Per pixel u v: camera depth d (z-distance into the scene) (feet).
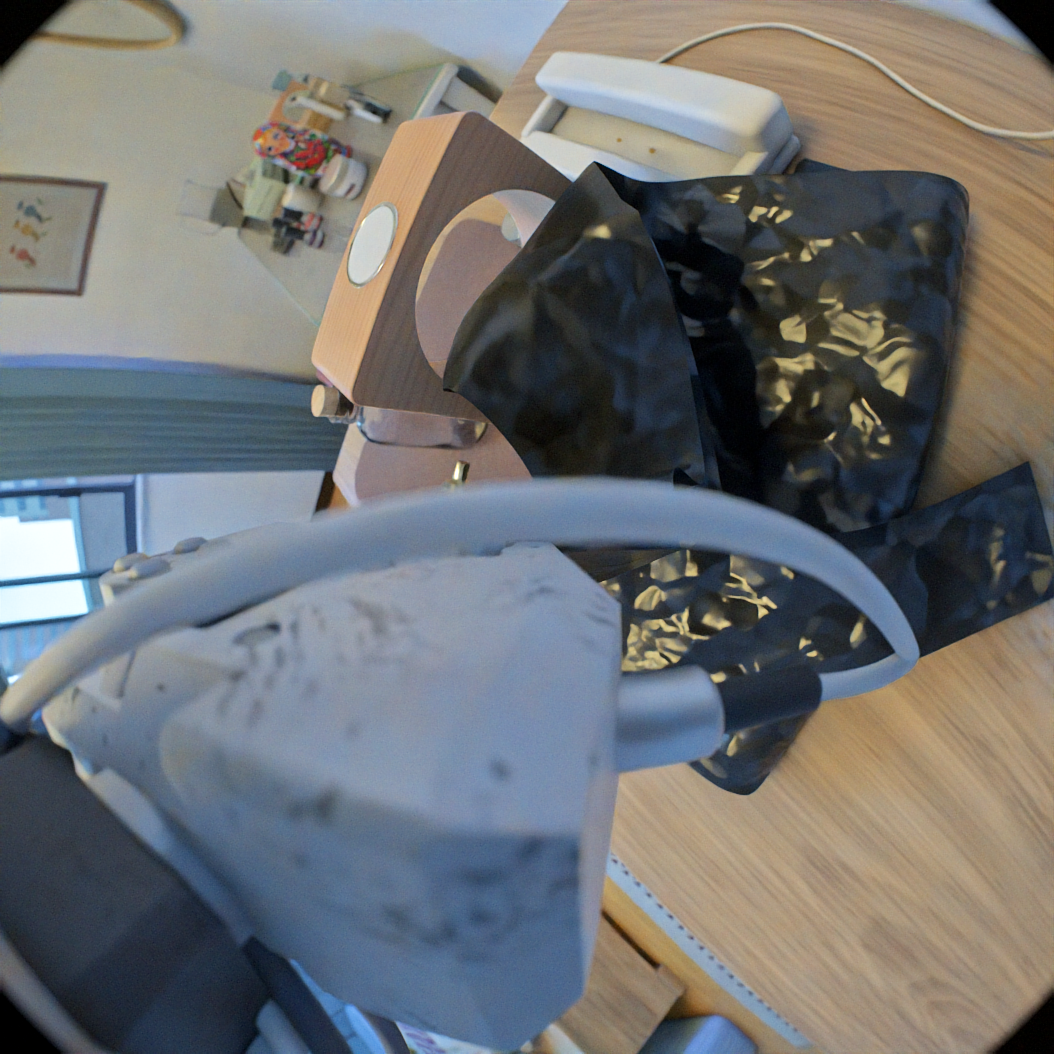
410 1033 3.581
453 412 0.572
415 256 0.405
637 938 3.744
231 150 2.917
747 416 0.540
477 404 0.423
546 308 0.402
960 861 0.349
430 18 1.035
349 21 1.132
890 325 0.368
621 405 0.447
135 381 3.509
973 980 0.259
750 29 0.427
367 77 1.877
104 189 2.288
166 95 2.056
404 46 1.343
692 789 0.647
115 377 3.311
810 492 0.473
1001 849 0.307
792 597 0.470
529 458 0.480
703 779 0.635
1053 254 0.247
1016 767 0.320
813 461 0.469
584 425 0.460
